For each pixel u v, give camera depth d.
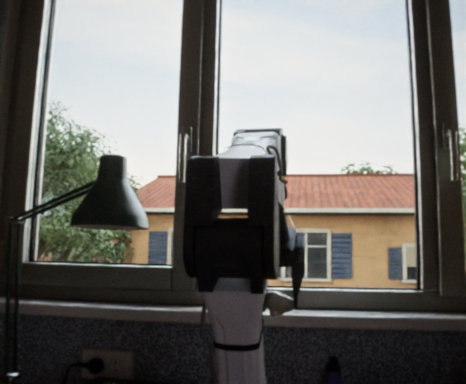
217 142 1.339
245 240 0.468
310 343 1.127
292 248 0.732
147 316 1.136
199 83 1.318
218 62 1.372
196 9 1.350
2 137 1.397
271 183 0.472
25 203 1.350
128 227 0.969
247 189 0.513
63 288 1.320
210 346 0.508
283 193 0.743
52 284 1.304
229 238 0.471
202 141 1.316
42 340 1.228
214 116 1.322
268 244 0.462
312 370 1.117
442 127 1.194
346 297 1.201
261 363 0.534
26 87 1.401
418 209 1.228
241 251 0.466
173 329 1.179
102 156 0.899
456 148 1.139
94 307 1.160
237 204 0.519
